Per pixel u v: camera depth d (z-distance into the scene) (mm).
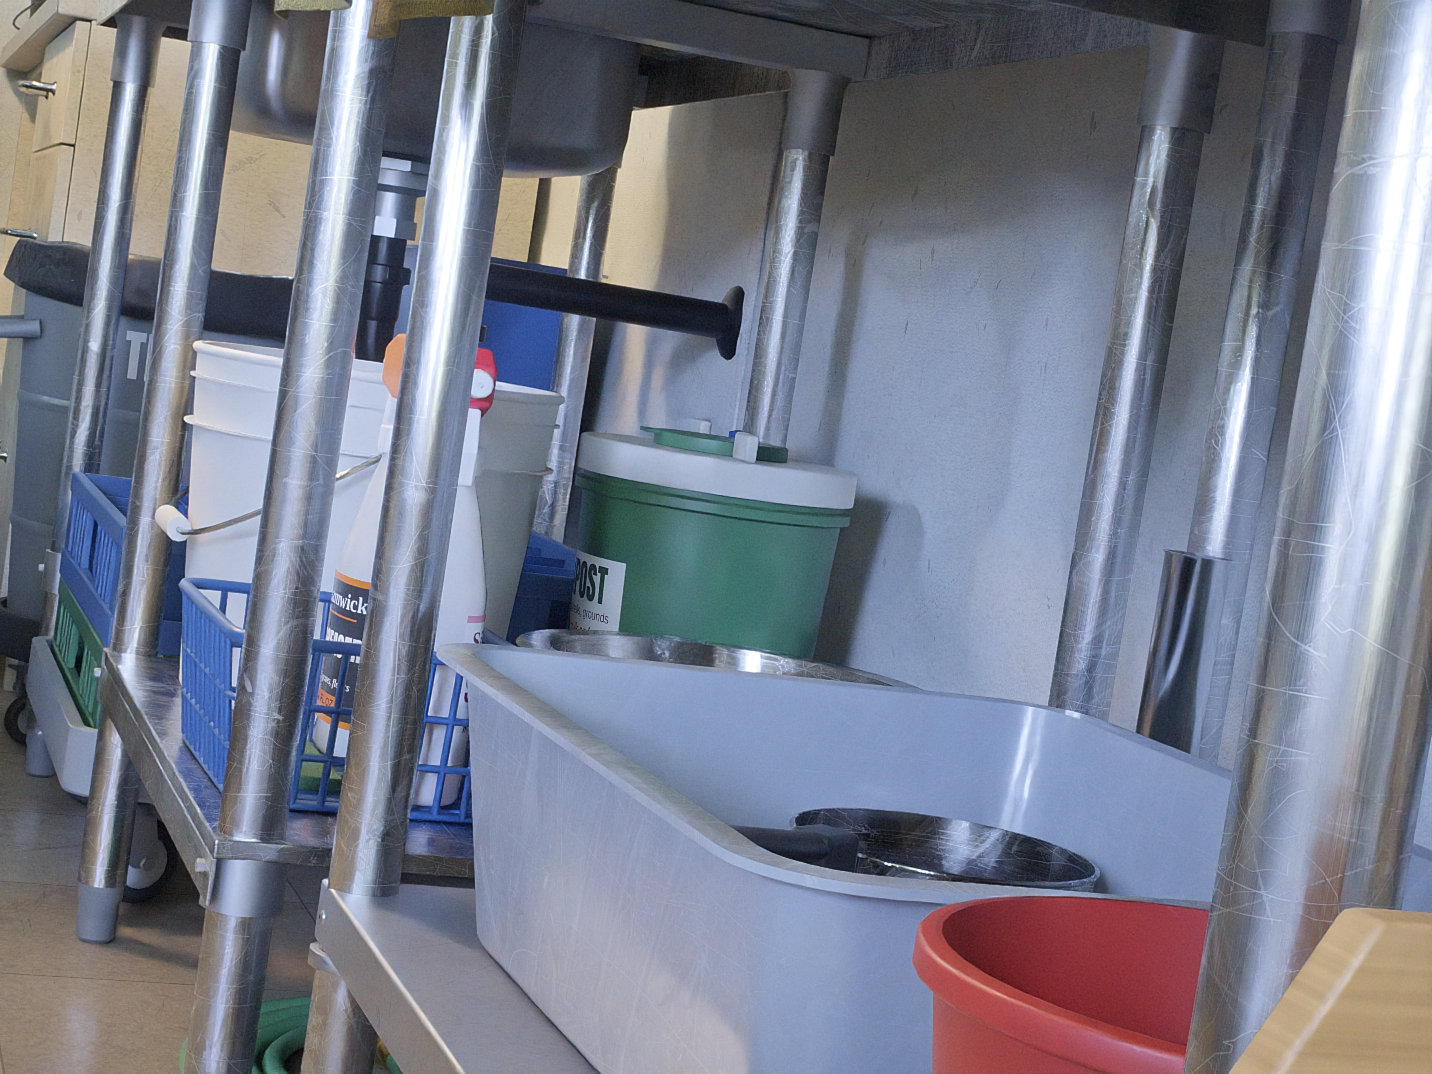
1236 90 1778
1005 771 1484
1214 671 1575
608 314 2658
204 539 1973
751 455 2034
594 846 1136
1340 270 541
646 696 1411
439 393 1403
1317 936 540
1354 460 535
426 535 1410
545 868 1214
